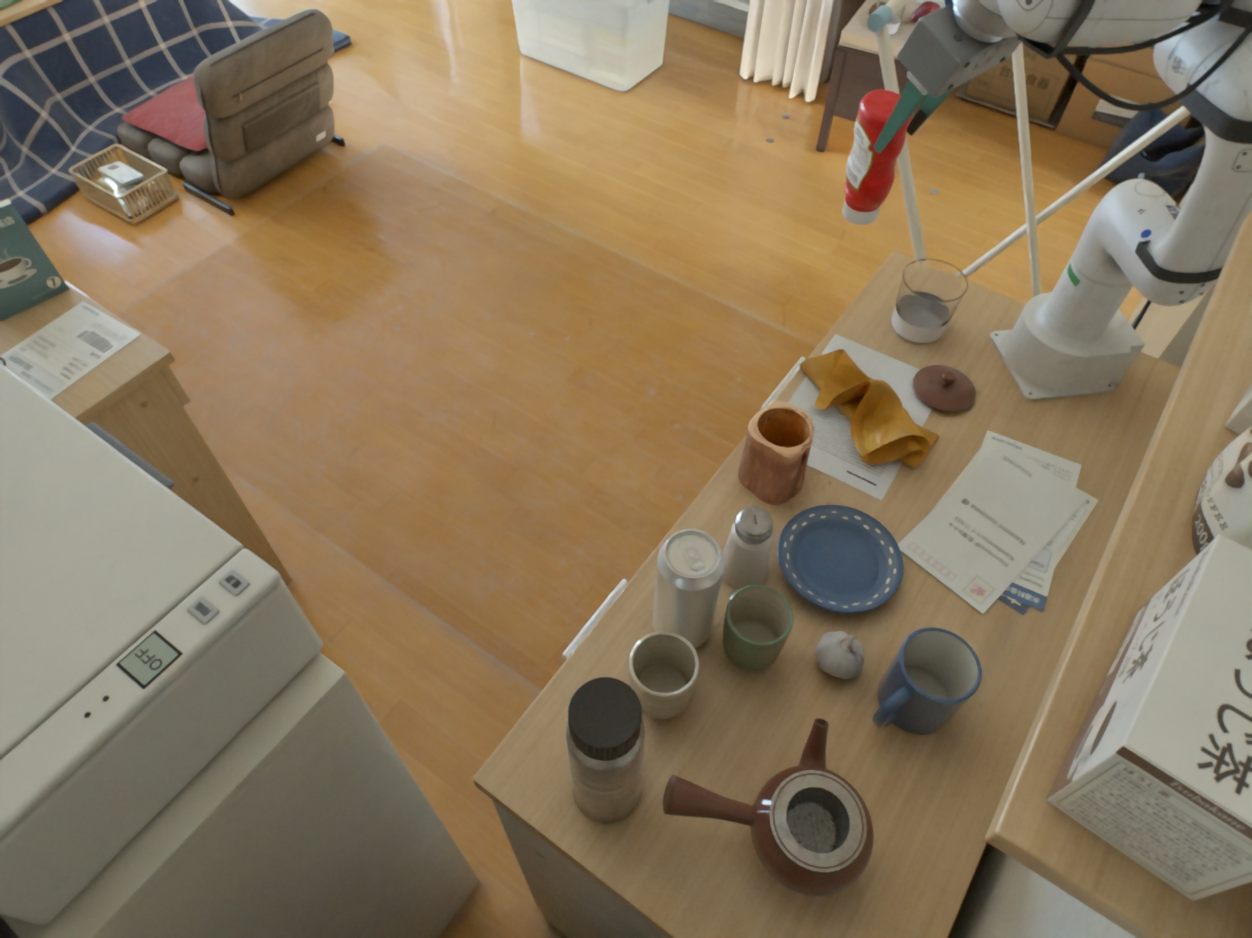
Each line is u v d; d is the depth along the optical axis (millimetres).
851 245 2656
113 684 620
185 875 717
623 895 768
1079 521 1018
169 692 635
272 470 2106
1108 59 2814
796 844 727
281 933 934
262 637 698
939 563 979
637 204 2773
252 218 2710
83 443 754
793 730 862
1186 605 374
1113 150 2812
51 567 678
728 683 891
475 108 3112
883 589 944
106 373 1326
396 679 1779
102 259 2582
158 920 715
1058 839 387
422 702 1750
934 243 2666
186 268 2561
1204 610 371
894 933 752
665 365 2336
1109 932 516
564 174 2870
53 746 592
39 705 610
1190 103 799
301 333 2398
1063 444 1091
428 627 1853
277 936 929
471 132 3017
